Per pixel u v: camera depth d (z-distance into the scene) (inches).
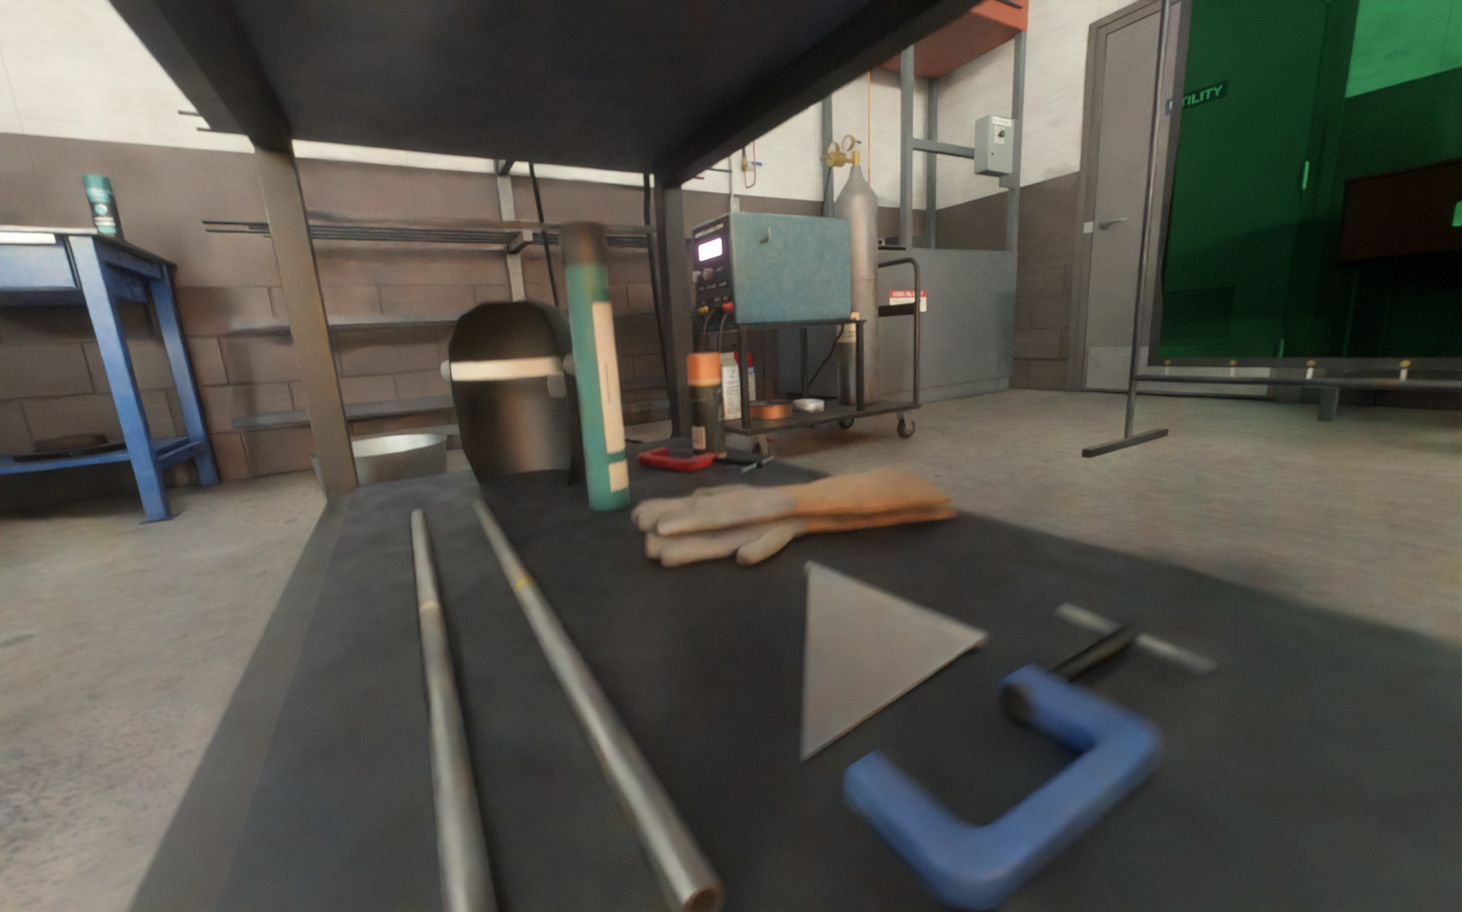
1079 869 9.25
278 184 36.01
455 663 16.54
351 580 23.24
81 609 46.11
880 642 15.78
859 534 24.94
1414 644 14.67
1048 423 101.44
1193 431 87.51
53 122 79.67
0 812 24.92
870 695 13.60
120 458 74.64
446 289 107.32
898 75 155.38
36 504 84.16
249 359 94.16
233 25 23.68
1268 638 15.32
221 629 41.08
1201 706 12.86
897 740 12.38
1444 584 36.89
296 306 37.36
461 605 20.32
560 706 14.26
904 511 25.67
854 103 149.24
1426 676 13.41
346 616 20.00
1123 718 11.60
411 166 101.77
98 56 80.91
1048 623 16.74
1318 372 103.72
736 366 88.76
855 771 10.57
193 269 89.19
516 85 33.27
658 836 9.57
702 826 10.50
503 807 11.22
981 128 129.14
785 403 86.78
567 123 39.39
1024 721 12.64
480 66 30.80
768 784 11.39
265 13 25.02
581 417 30.01
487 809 11.19
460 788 10.85
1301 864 9.11
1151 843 9.62
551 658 15.62
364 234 92.28
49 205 80.61
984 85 150.36
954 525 25.34
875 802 9.99
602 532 27.29
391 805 11.44
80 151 81.36
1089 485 63.03
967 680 14.31
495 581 22.26
